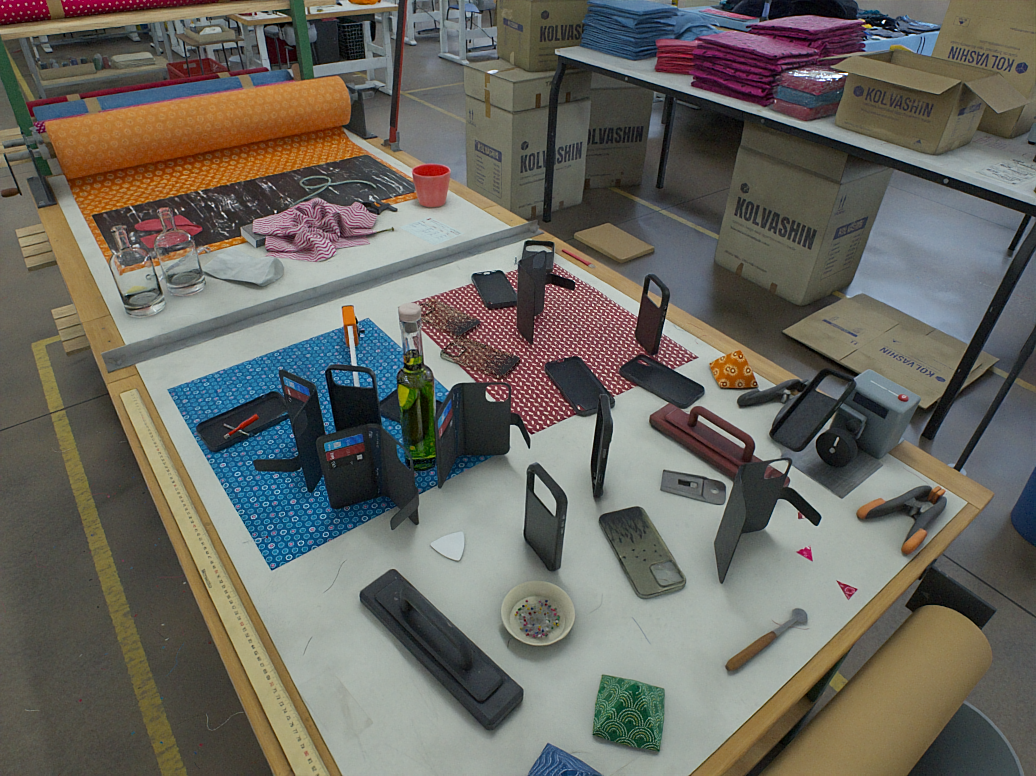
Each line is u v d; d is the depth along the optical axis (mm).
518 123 3593
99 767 1517
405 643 817
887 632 1856
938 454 2447
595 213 4091
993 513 2219
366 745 733
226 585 885
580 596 895
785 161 3053
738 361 1253
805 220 3073
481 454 1102
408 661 814
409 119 5530
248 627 837
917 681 832
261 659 803
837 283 3365
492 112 3676
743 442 1053
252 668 794
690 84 2914
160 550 2019
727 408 1217
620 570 930
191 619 1837
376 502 1016
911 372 2780
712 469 1092
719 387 1266
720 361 1285
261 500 1013
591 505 1024
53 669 1702
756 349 2965
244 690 778
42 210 1838
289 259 1630
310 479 1014
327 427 1148
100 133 1844
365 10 5524
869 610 884
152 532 2073
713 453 1089
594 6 3362
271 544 948
